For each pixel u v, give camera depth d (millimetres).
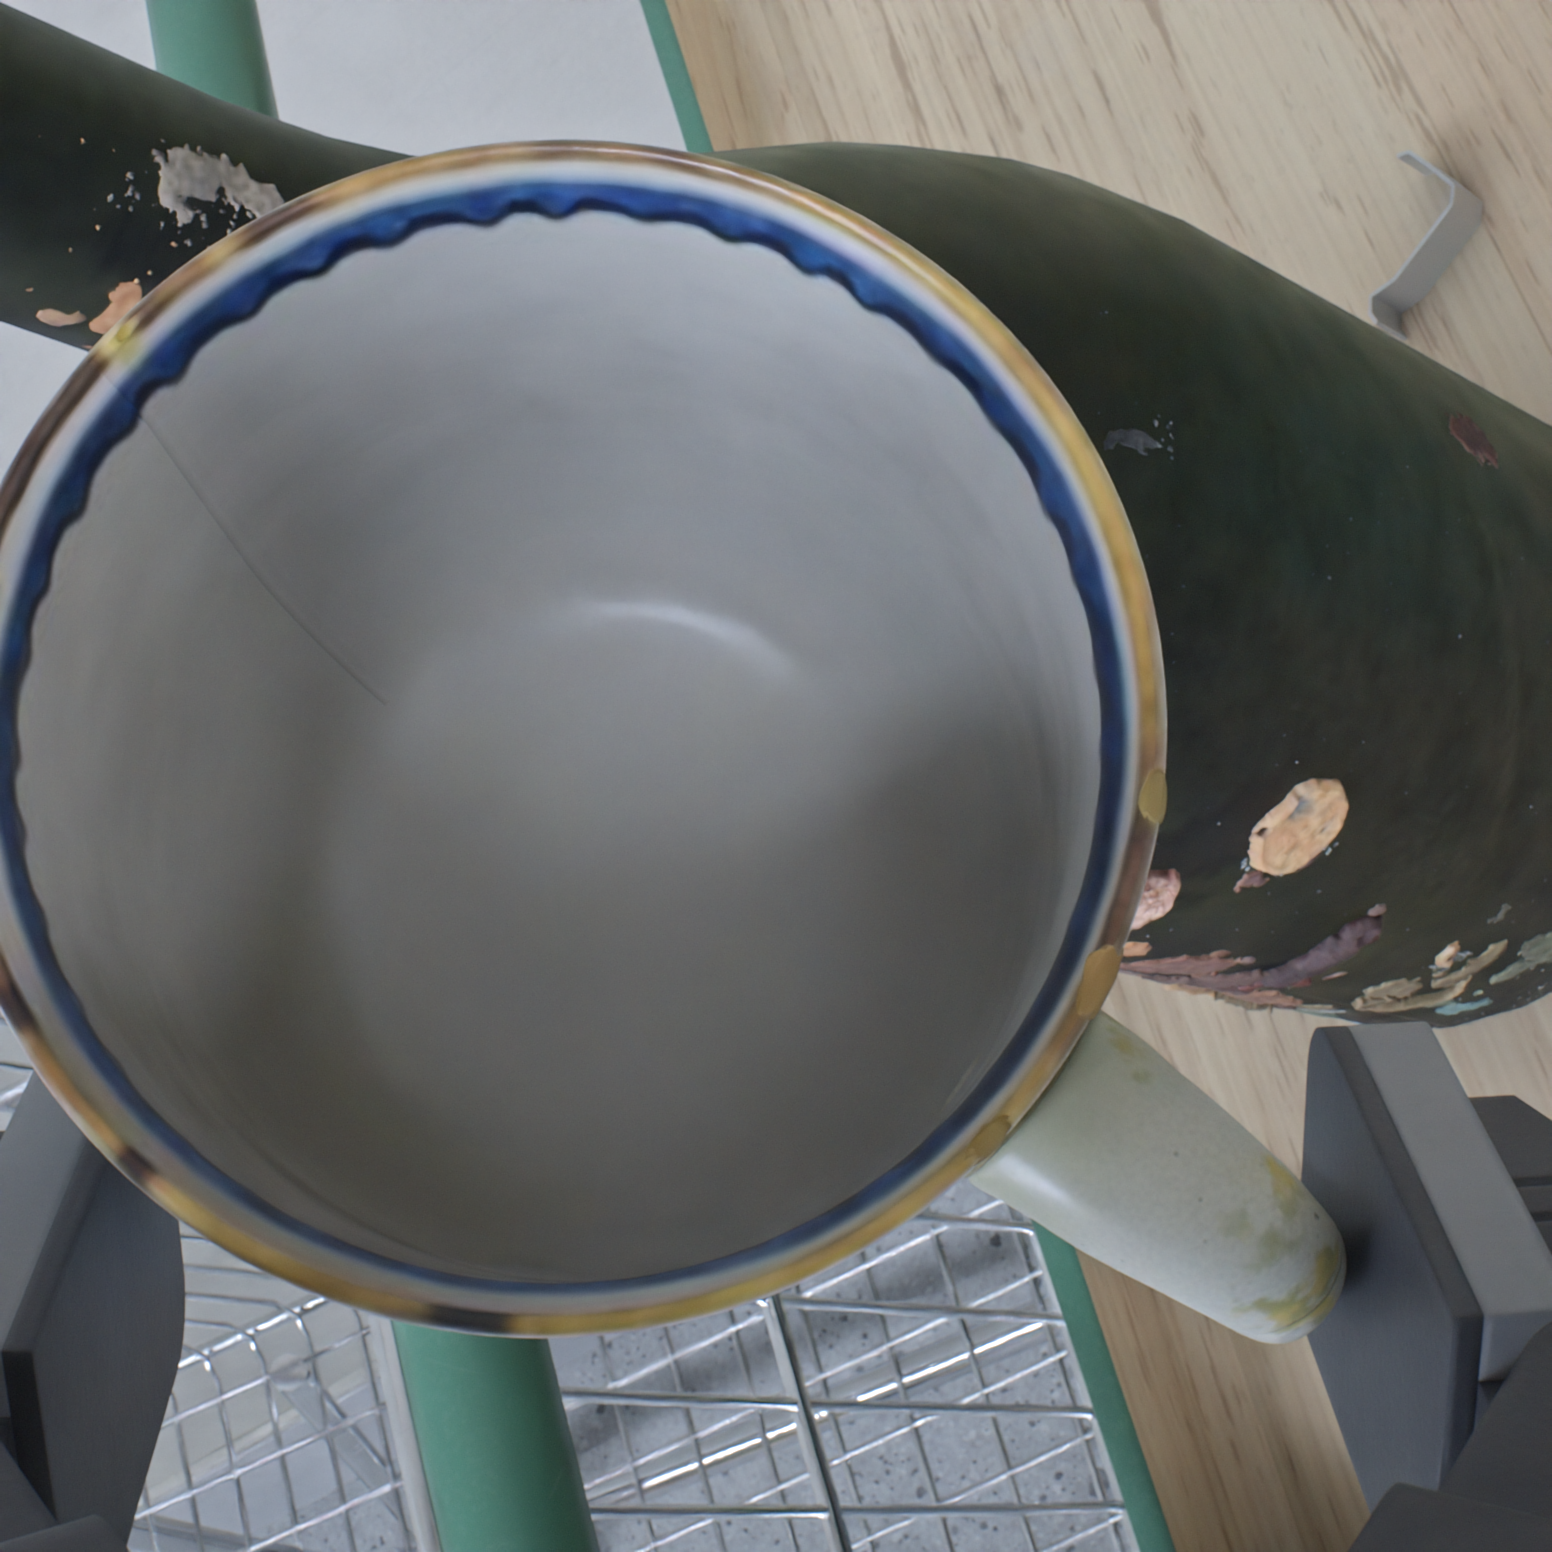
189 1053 185
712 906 220
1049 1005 154
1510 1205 151
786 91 579
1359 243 475
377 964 218
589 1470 1667
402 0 862
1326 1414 414
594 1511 586
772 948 220
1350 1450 164
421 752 224
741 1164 212
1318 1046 174
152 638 189
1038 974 169
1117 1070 155
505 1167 212
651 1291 148
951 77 550
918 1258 1558
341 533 211
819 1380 951
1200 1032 449
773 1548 1560
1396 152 475
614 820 222
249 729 213
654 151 166
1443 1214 150
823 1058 217
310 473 198
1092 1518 1433
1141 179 511
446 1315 145
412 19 870
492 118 915
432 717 224
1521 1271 144
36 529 161
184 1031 188
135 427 167
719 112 563
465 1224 201
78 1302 148
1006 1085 151
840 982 219
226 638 205
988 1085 153
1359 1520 404
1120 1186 152
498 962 219
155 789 197
